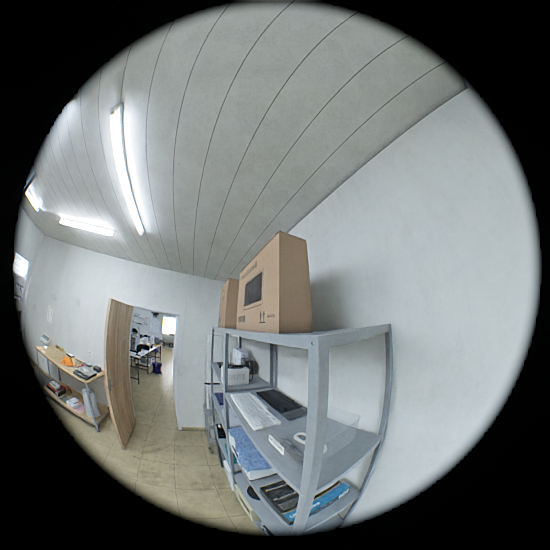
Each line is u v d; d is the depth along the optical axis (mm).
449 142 208
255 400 712
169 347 7517
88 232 973
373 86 253
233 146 612
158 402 1799
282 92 365
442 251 318
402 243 470
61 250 867
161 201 891
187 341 2002
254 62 226
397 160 478
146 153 515
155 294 1968
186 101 335
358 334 326
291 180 831
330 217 884
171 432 1092
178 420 1330
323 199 961
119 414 587
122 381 987
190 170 709
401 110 304
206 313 2326
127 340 1410
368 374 464
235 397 726
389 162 521
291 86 336
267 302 547
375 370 445
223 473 609
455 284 263
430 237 364
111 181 570
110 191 641
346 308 666
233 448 502
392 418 284
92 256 1392
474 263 203
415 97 200
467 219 222
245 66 240
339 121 467
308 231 1068
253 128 529
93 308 1222
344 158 656
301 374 807
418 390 262
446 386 178
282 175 799
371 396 409
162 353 5960
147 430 859
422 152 349
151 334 6015
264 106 428
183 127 456
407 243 450
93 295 1278
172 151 564
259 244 1526
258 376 1216
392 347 406
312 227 1033
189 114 402
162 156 572
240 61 214
